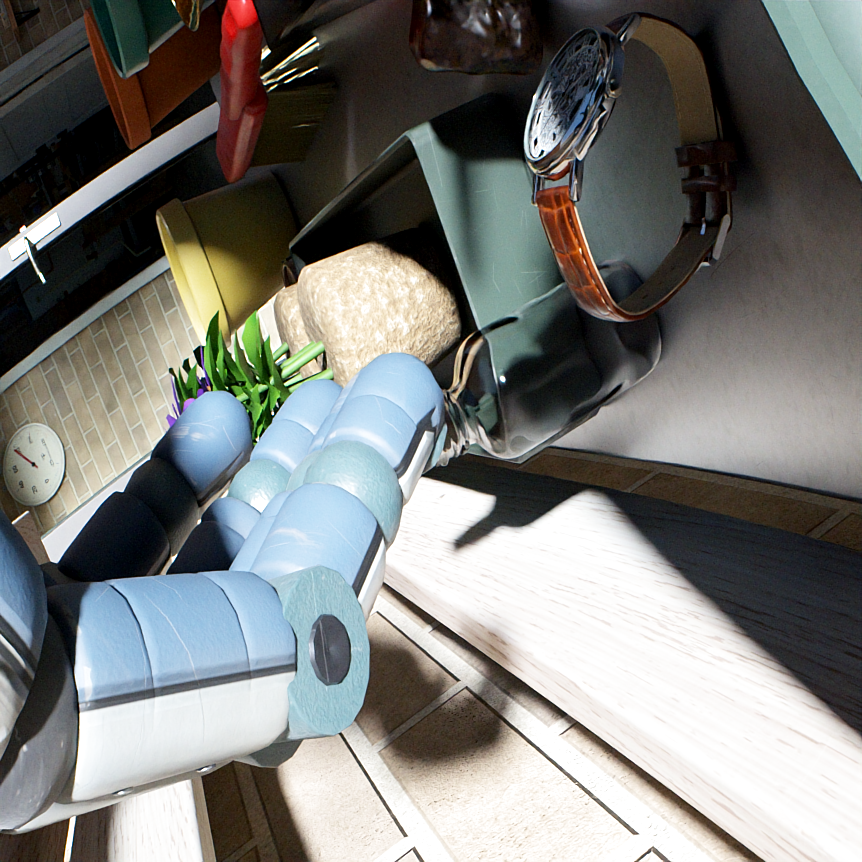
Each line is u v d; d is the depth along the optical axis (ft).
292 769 1.766
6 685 0.187
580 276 0.765
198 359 1.794
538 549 1.295
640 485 2.073
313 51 1.548
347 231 1.941
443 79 1.206
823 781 0.653
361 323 1.452
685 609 0.954
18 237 7.169
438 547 1.530
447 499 1.750
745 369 0.930
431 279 1.496
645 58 0.805
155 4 1.607
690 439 1.102
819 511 1.562
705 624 0.910
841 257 0.715
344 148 1.728
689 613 0.943
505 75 1.055
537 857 1.185
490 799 1.344
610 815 1.180
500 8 0.875
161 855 1.119
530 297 1.171
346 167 1.773
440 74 1.206
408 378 0.349
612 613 1.026
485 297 1.148
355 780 1.598
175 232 2.175
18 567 0.192
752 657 0.824
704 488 1.885
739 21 0.666
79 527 8.040
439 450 0.375
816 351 0.810
